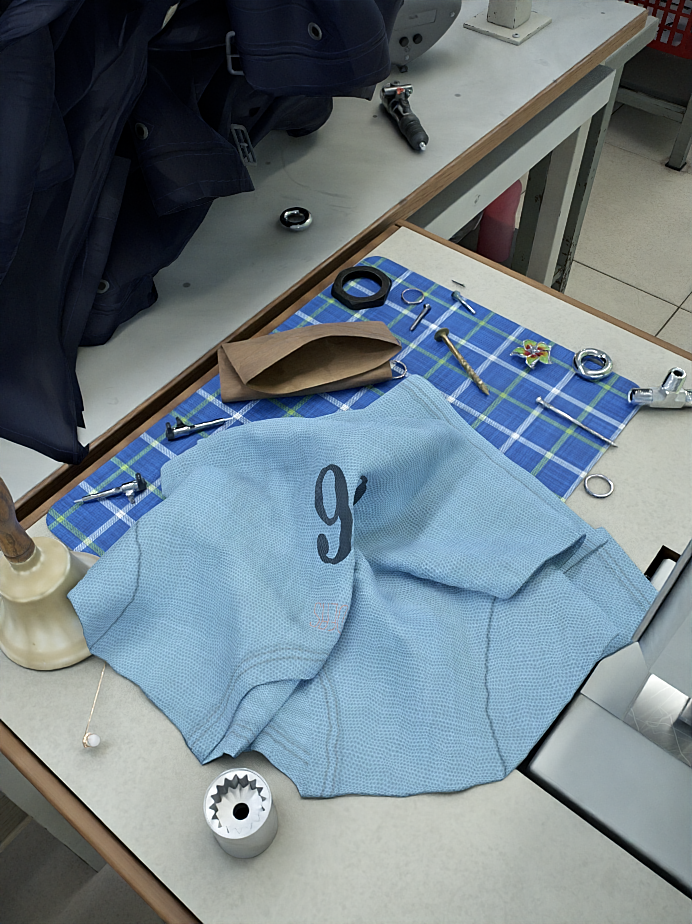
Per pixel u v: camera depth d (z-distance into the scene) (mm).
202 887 419
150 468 585
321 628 485
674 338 1735
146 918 1073
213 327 678
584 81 1041
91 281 639
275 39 573
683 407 617
